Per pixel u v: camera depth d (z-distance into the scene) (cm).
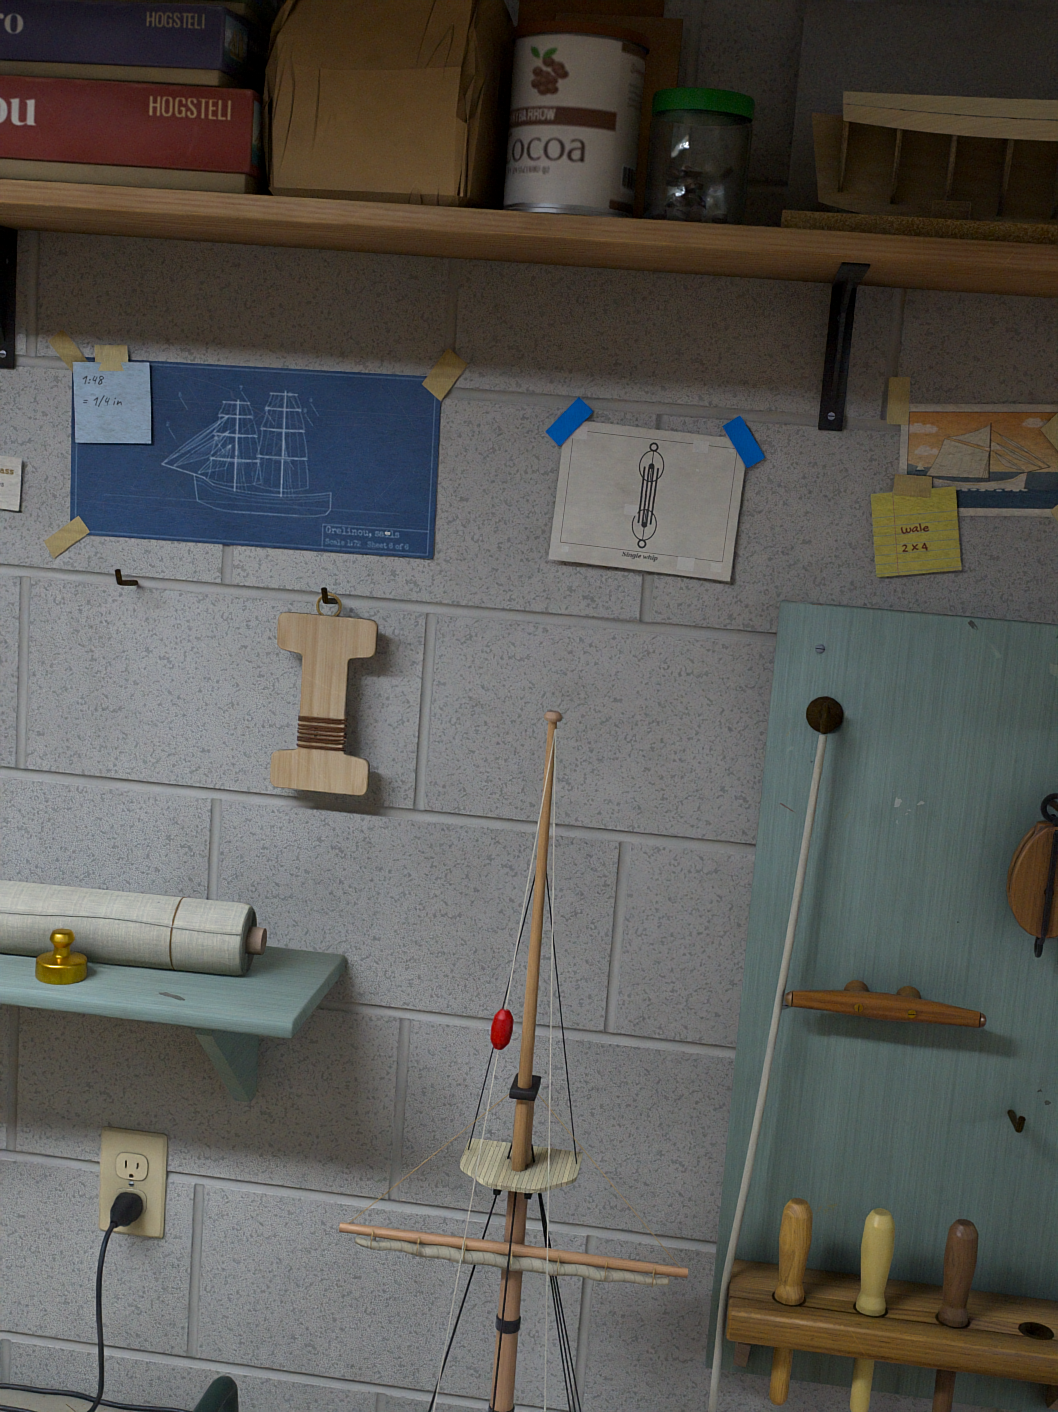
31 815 176.4
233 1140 179.2
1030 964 162.2
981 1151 165.6
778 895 164.2
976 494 159.3
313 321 164.9
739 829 167.2
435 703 169.2
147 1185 180.6
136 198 139.1
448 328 163.6
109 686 173.2
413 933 173.1
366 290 163.8
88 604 172.1
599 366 162.1
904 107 135.6
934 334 157.8
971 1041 164.0
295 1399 182.9
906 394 158.7
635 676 166.2
